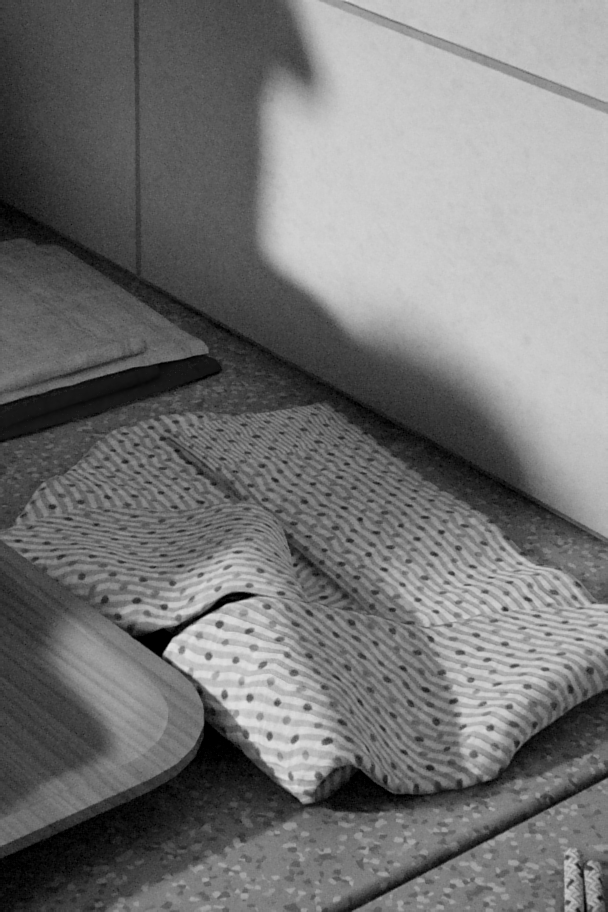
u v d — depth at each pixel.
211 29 0.900
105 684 0.703
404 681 0.708
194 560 0.748
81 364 0.894
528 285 0.799
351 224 0.866
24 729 0.697
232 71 0.897
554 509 0.822
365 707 0.686
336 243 0.876
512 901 0.636
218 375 0.914
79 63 0.979
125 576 0.742
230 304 0.942
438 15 0.796
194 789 0.677
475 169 0.804
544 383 0.807
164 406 0.890
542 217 0.784
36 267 0.988
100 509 0.794
